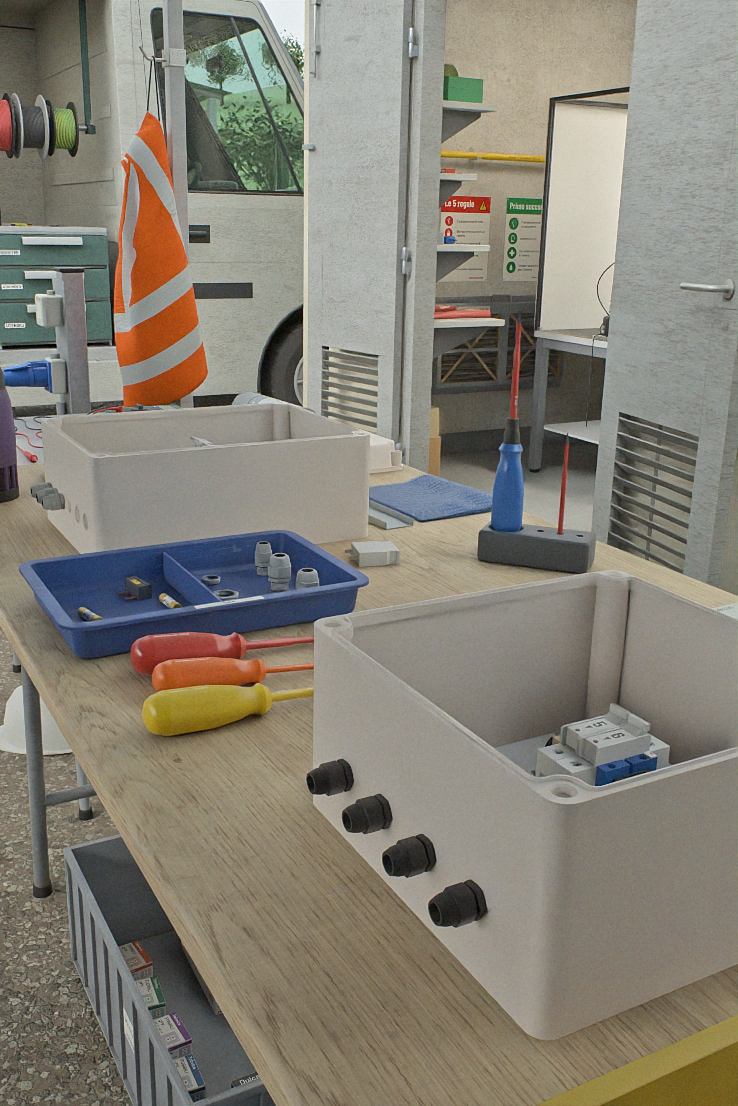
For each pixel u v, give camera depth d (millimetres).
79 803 2199
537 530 1292
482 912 559
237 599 1035
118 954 1471
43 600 1023
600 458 3343
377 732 648
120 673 960
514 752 799
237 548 1240
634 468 3168
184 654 949
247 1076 1457
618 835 518
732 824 559
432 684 781
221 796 759
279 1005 558
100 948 1583
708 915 571
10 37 6368
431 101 4118
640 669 826
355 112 4331
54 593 1146
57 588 1149
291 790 769
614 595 819
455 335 4610
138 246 2676
